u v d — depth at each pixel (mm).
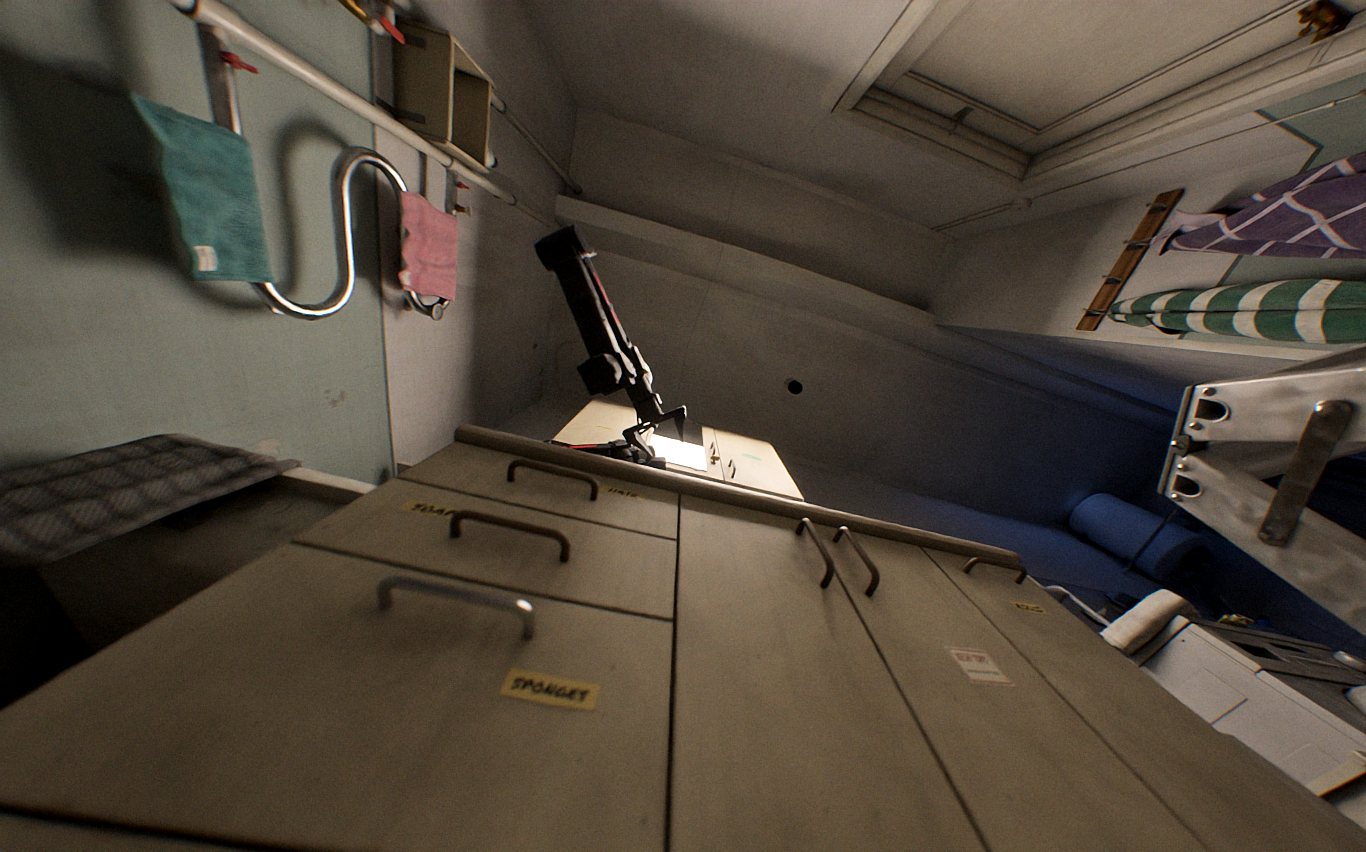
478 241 1349
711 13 1054
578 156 1989
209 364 619
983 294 1887
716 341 2453
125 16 427
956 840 240
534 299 2007
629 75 1486
